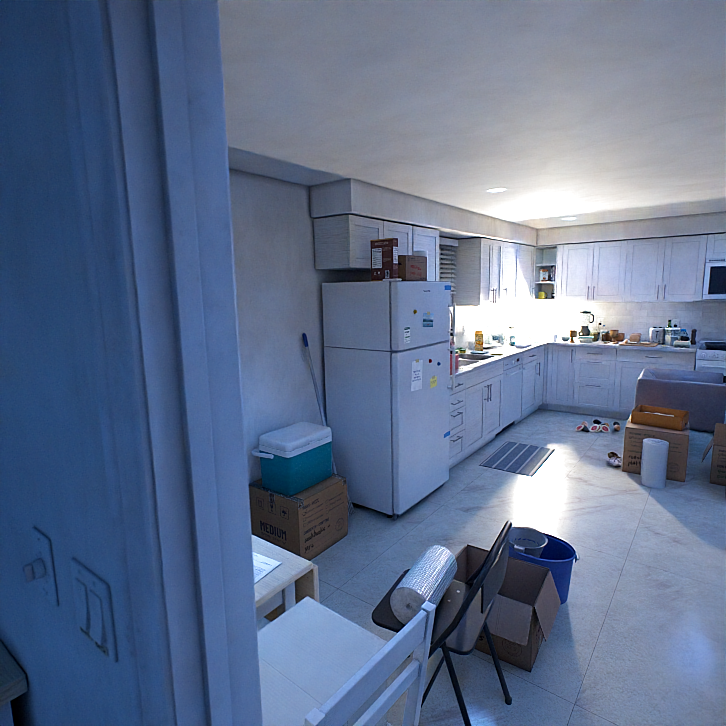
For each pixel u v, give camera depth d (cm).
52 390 65.0
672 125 217.5
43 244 60.1
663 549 290.0
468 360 462.0
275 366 317.1
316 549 289.0
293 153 248.2
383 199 336.7
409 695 118.4
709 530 311.1
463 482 394.3
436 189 348.0
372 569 275.3
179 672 54.8
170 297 50.3
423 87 169.7
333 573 272.3
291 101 179.7
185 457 53.2
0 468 85.3
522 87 171.6
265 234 301.6
